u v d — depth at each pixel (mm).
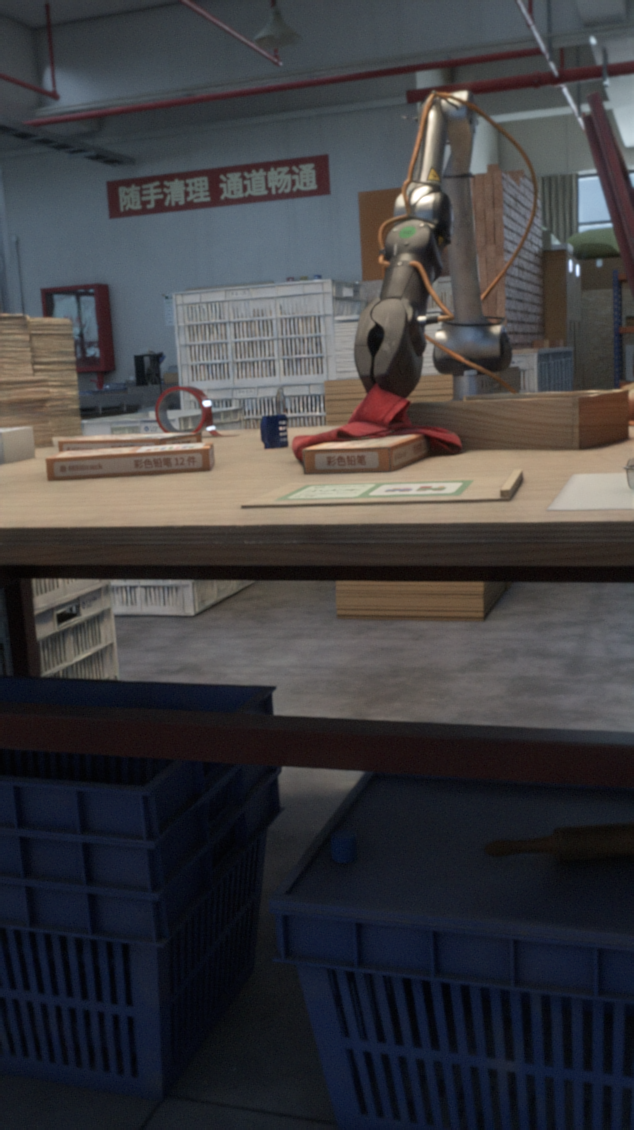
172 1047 1457
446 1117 1290
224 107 10442
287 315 4424
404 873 1252
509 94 11134
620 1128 1160
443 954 1155
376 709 2826
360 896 1204
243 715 1117
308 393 4451
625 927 1106
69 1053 1376
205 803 1359
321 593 4271
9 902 1322
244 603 4174
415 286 1442
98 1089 1381
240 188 10543
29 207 11272
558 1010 1137
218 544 889
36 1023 1377
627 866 1235
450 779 1516
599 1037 1132
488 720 2690
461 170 1671
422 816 1404
